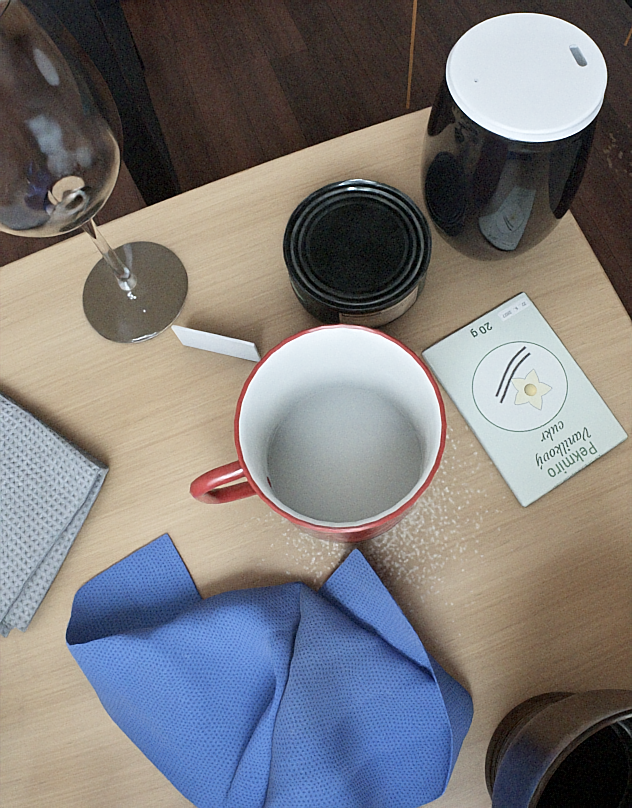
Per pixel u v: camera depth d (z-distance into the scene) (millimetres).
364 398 381
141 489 379
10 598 354
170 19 1586
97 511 377
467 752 326
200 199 433
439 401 294
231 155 1442
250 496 347
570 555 352
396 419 377
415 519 364
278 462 374
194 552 367
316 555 362
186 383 396
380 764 322
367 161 432
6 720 345
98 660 323
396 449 372
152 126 1208
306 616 331
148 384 397
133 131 854
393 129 439
